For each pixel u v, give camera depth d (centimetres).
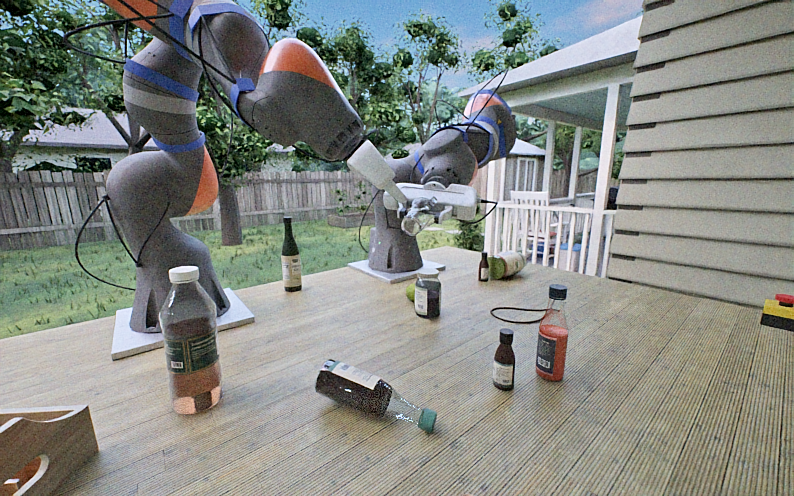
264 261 507.1
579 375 62.8
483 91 104.3
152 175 74.8
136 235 76.2
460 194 67.2
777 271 111.1
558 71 322.0
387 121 1148.6
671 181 130.4
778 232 109.9
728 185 118.0
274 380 62.5
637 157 137.9
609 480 41.1
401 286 115.7
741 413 52.2
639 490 39.7
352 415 53.0
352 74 1221.0
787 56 103.3
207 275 87.1
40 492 38.7
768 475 41.5
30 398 58.3
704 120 120.6
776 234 110.3
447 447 46.5
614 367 65.2
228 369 66.4
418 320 87.9
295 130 53.8
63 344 77.6
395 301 101.7
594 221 339.6
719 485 40.2
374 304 99.5
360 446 46.9
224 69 53.2
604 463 43.5
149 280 79.4
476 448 46.2
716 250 122.7
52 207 629.7
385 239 128.1
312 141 55.8
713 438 47.4
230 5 55.2
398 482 41.2
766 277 114.0
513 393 57.8
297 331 82.6
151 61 66.4
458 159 75.3
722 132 117.0
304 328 84.2
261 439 48.4
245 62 56.5
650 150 133.3
